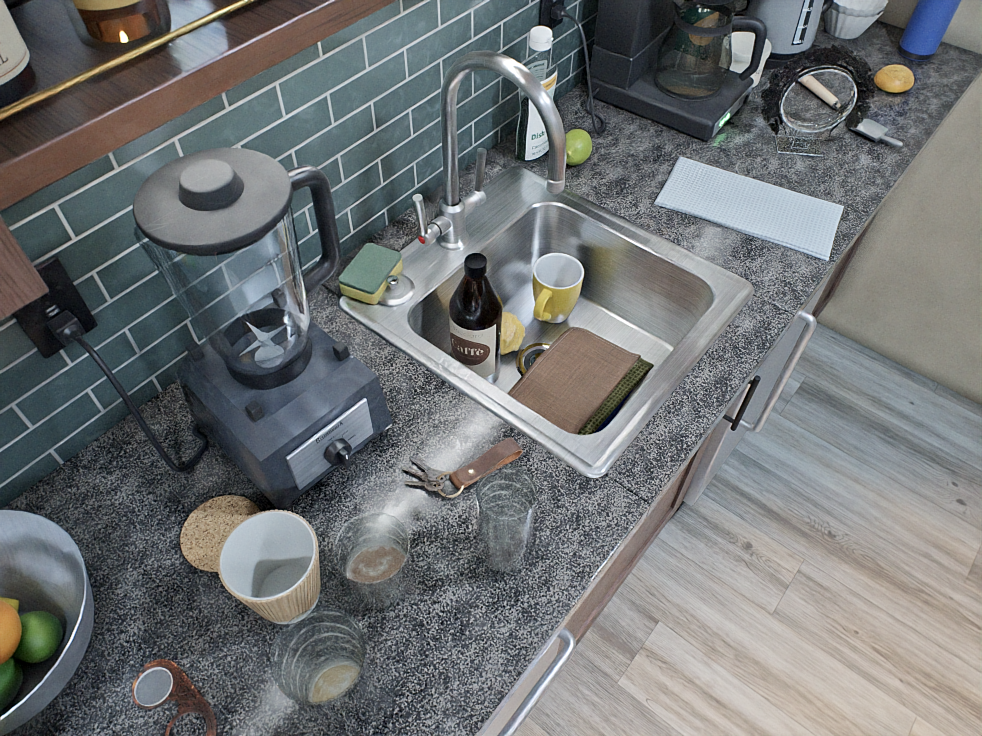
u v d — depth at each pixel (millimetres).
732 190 1332
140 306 947
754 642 1747
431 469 971
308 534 813
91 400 962
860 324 2273
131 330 955
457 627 851
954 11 1535
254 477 917
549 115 930
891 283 2121
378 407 958
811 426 2125
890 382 2225
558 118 935
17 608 829
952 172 1831
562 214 1319
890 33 1688
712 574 1850
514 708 1186
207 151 742
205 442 992
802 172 1372
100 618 853
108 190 830
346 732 782
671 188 1331
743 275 1206
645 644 1742
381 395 950
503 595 874
